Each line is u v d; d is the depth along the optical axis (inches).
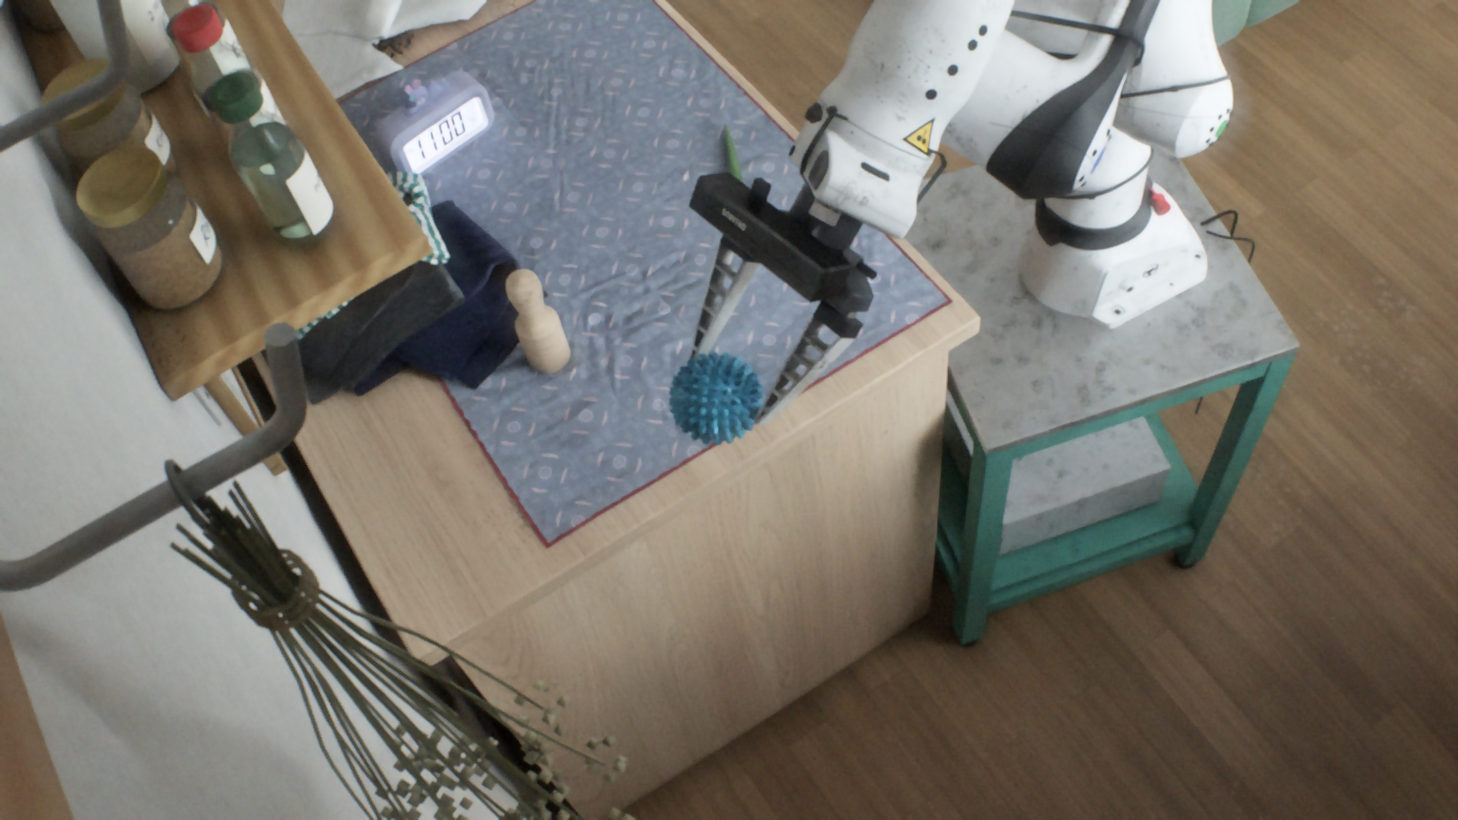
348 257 34.10
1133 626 76.58
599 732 63.72
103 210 30.56
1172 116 47.43
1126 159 53.04
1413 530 77.61
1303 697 73.02
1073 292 59.12
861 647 76.08
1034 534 72.43
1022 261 61.30
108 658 16.04
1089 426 58.32
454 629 48.52
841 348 36.67
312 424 53.95
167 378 32.66
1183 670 74.80
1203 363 58.10
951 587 74.30
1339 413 82.47
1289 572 77.19
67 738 12.99
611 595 53.98
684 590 57.44
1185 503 73.94
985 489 60.17
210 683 20.53
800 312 54.39
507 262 54.92
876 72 33.77
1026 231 62.87
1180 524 73.41
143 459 25.55
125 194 30.75
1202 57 47.03
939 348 53.40
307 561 42.16
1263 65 99.09
